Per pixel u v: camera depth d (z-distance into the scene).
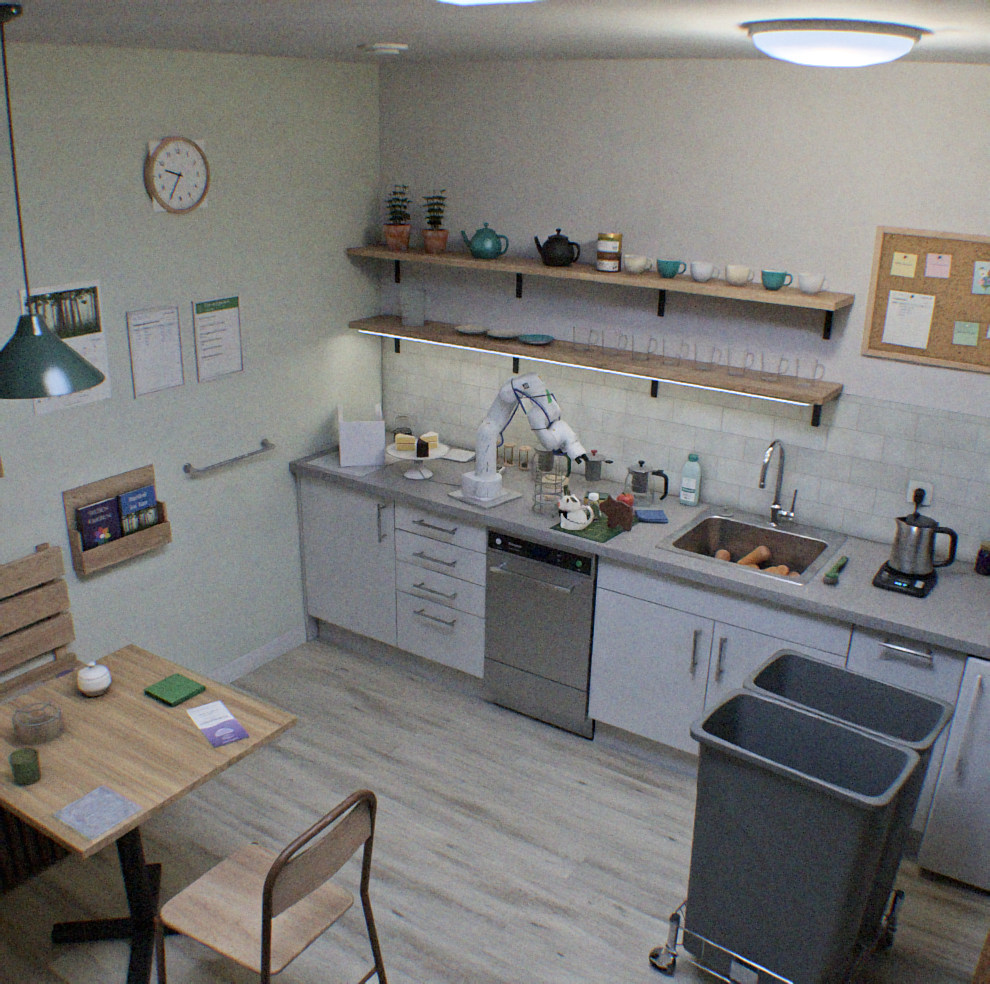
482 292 4.197
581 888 3.106
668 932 2.926
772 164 3.375
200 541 3.931
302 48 3.294
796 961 2.458
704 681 3.442
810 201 3.341
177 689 2.785
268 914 2.059
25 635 3.291
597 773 3.687
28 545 3.285
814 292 3.275
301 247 4.034
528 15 2.261
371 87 4.152
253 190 3.758
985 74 2.921
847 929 2.382
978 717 2.885
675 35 2.612
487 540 3.784
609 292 3.868
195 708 2.721
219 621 4.110
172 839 3.265
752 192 3.443
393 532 4.071
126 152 3.263
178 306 3.579
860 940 2.667
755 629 3.273
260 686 4.208
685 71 3.446
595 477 3.957
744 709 2.626
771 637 3.248
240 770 3.646
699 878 2.594
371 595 4.252
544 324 4.074
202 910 2.371
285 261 3.979
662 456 3.935
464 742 3.862
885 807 2.175
